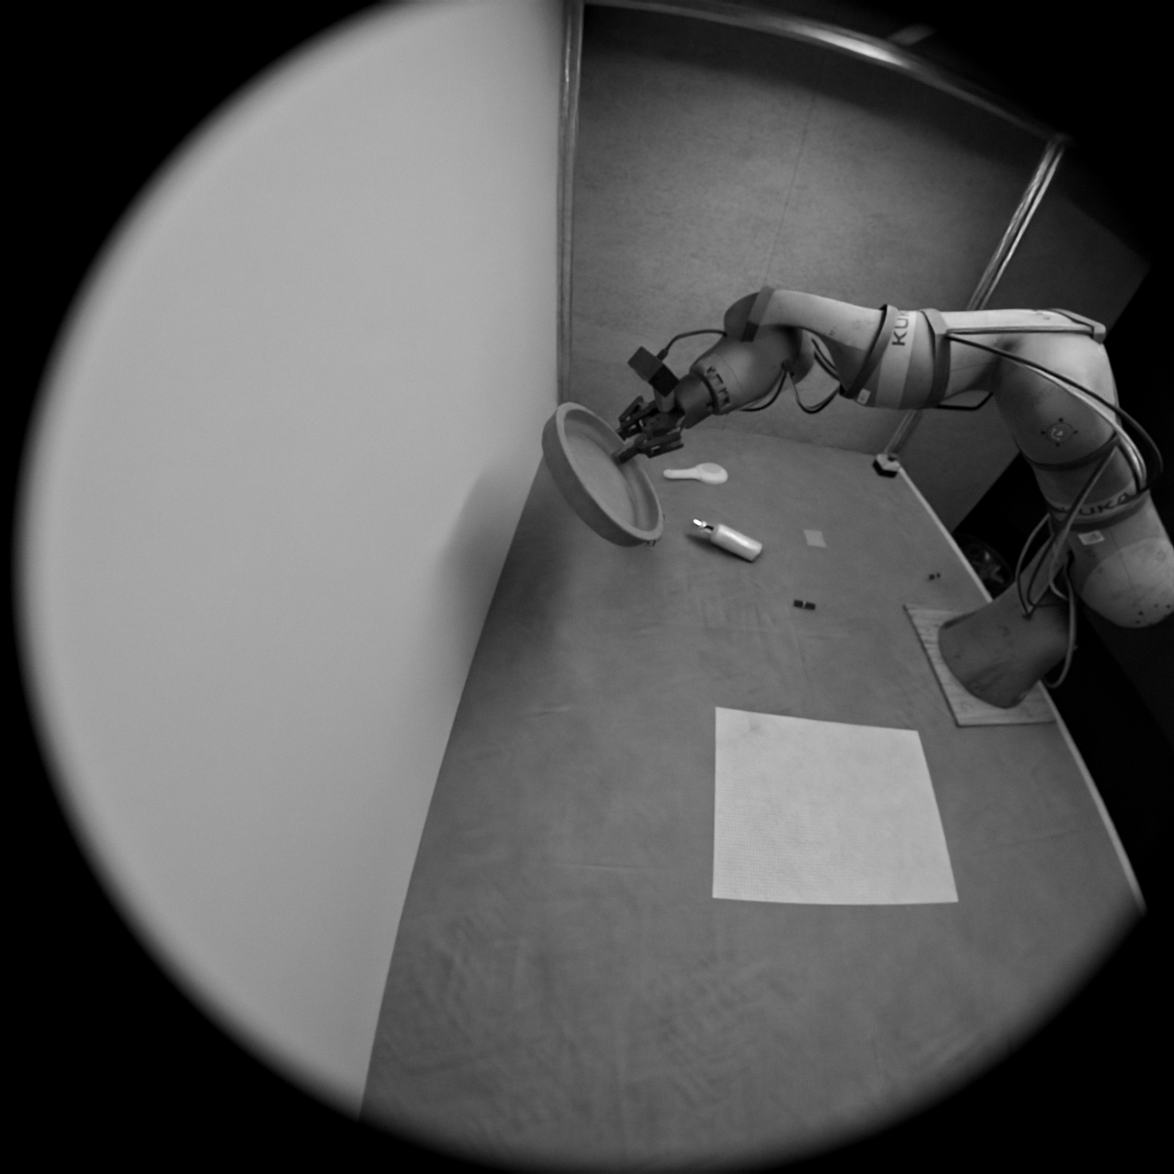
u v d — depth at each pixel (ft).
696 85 2.864
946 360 1.394
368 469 1.110
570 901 1.558
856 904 1.618
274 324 0.679
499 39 1.246
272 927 0.730
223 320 0.562
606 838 1.753
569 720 2.125
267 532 0.756
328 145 0.668
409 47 0.785
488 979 1.318
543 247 2.701
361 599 1.144
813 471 4.206
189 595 0.578
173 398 0.502
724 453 4.213
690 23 2.483
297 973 0.786
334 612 1.017
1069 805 1.958
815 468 4.257
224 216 0.501
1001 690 2.311
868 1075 1.139
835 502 3.853
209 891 0.577
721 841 1.788
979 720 2.302
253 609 0.733
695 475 3.777
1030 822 1.891
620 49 2.662
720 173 3.430
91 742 0.399
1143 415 5.515
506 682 2.227
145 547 0.490
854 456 4.596
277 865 0.776
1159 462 0.985
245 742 0.711
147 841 0.469
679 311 4.524
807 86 2.781
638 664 2.407
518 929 1.459
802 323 1.587
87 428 0.378
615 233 3.910
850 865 1.739
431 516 1.583
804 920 1.569
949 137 2.892
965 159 3.007
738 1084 1.133
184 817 0.548
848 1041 1.234
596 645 2.464
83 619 0.396
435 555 1.662
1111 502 1.383
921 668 2.598
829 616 2.833
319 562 0.939
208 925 0.559
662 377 1.673
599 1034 1.232
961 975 1.387
